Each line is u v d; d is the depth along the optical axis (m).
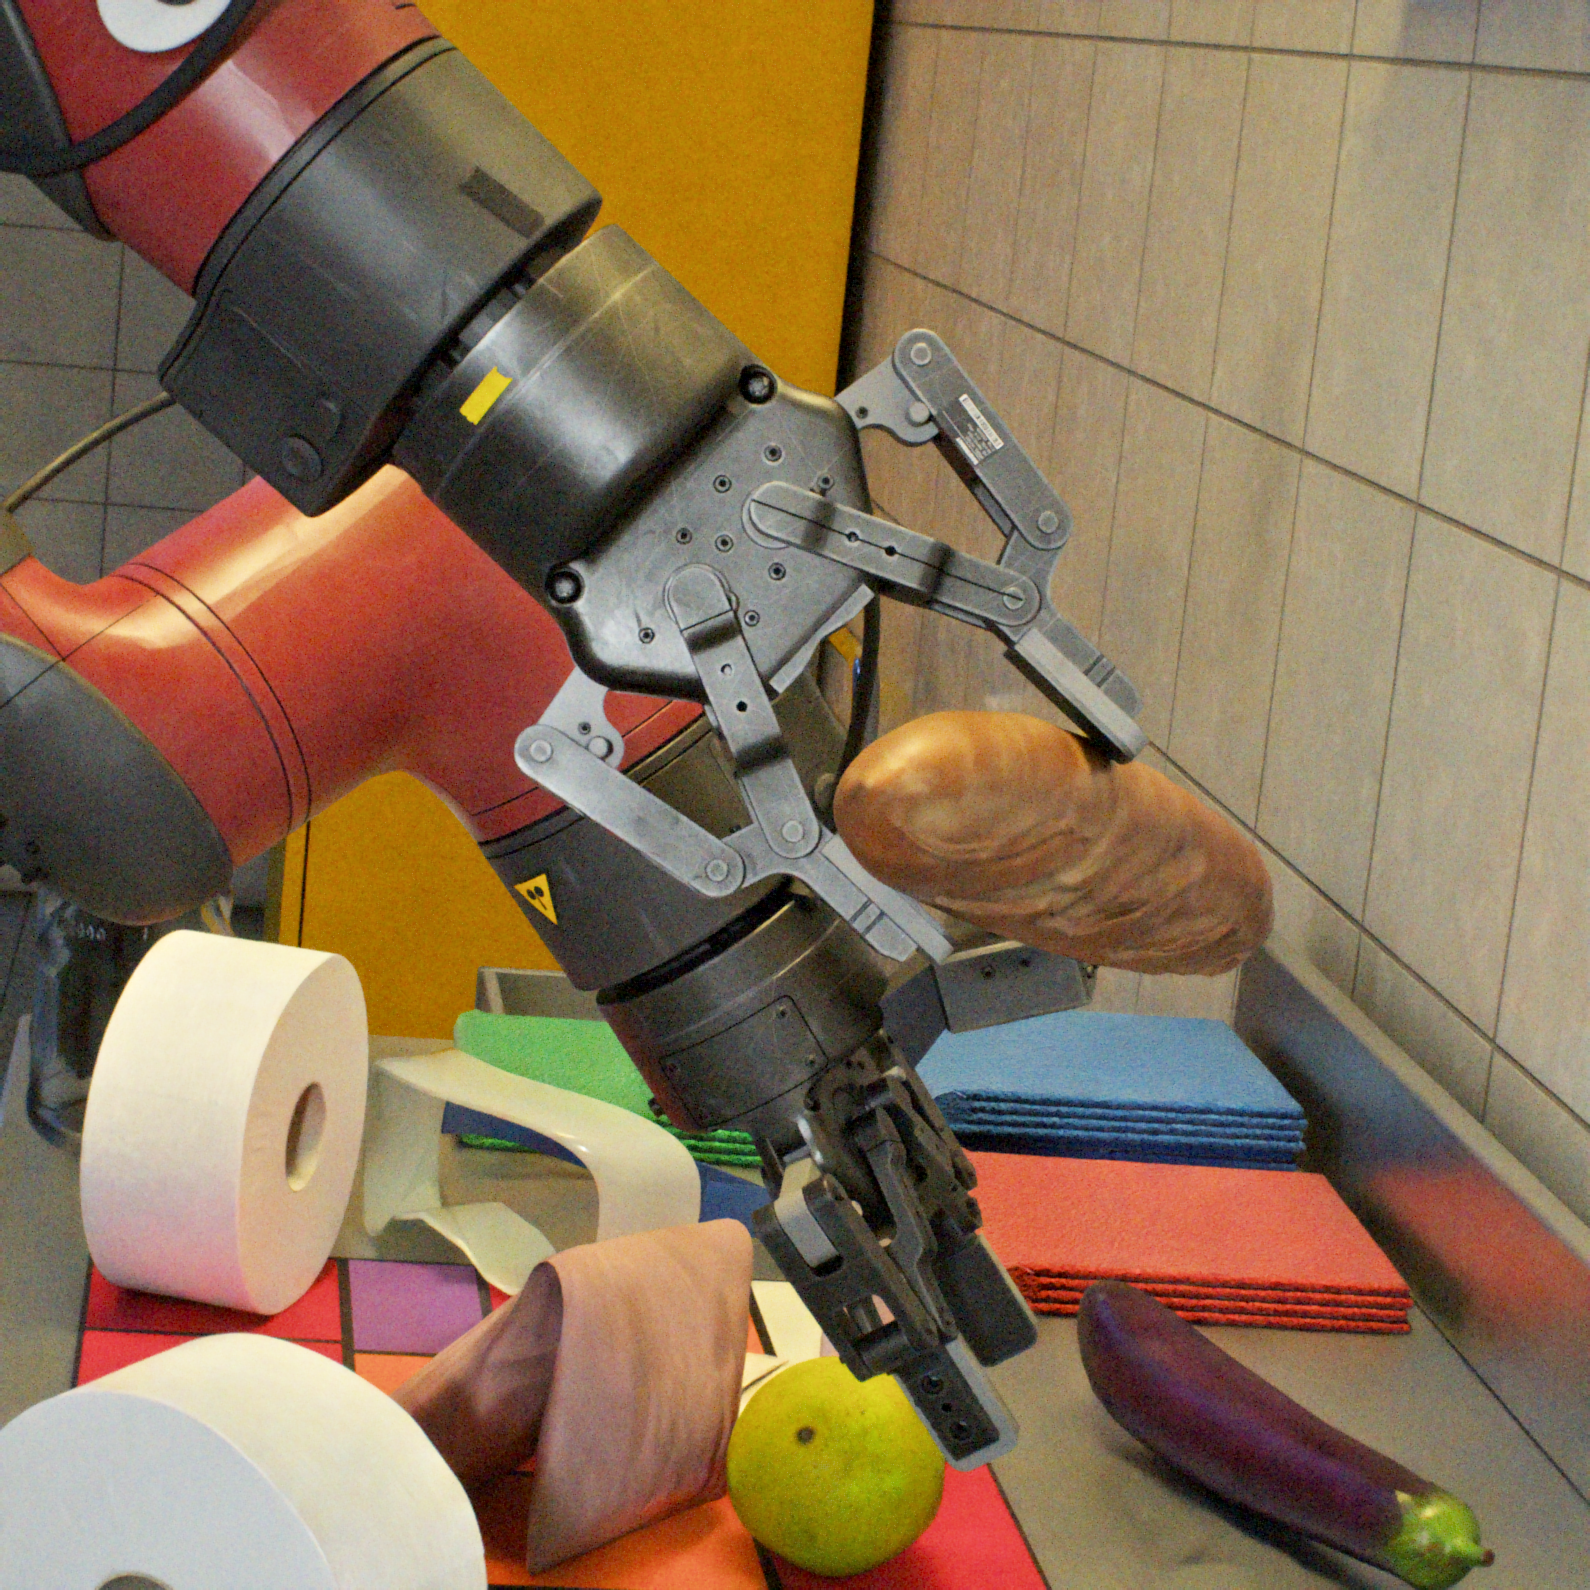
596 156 3.274
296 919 3.384
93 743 0.962
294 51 0.819
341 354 0.832
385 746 1.018
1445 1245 1.518
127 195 0.834
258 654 0.983
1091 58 2.477
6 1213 1.485
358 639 0.997
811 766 1.076
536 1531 1.181
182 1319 1.384
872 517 0.850
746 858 0.855
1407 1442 1.390
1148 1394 1.326
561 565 0.850
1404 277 1.772
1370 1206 1.618
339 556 1.000
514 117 0.847
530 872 1.052
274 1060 1.355
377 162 0.821
